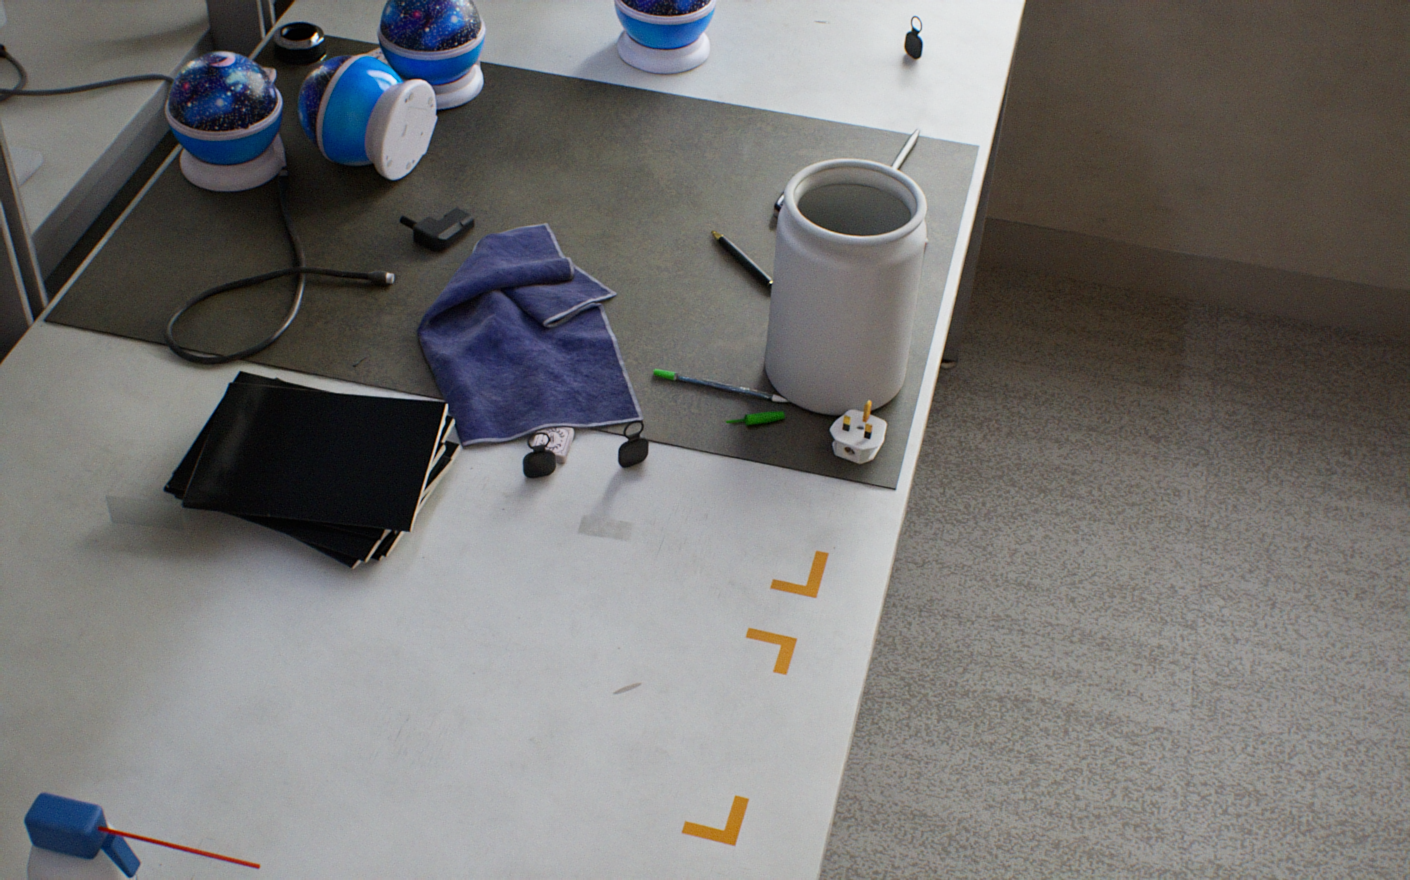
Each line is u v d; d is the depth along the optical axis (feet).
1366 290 10.528
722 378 6.087
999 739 8.453
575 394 5.983
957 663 8.772
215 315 6.216
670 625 5.310
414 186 6.793
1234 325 10.708
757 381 6.083
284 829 4.755
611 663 5.199
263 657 5.164
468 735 4.997
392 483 5.478
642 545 5.535
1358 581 9.266
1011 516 9.501
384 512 5.411
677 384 6.056
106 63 7.321
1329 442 10.009
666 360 6.141
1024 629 8.944
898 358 5.896
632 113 7.199
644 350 6.174
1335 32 9.553
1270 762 8.420
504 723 5.031
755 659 5.231
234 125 6.529
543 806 4.839
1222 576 9.253
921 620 8.960
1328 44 9.606
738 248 6.600
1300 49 9.662
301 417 5.644
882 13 7.841
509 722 5.034
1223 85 9.904
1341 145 9.974
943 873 7.918
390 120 6.547
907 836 8.048
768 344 6.003
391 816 4.797
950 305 6.426
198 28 7.537
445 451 5.718
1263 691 8.722
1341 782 8.354
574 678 5.154
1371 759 8.455
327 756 4.927
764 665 5.216
